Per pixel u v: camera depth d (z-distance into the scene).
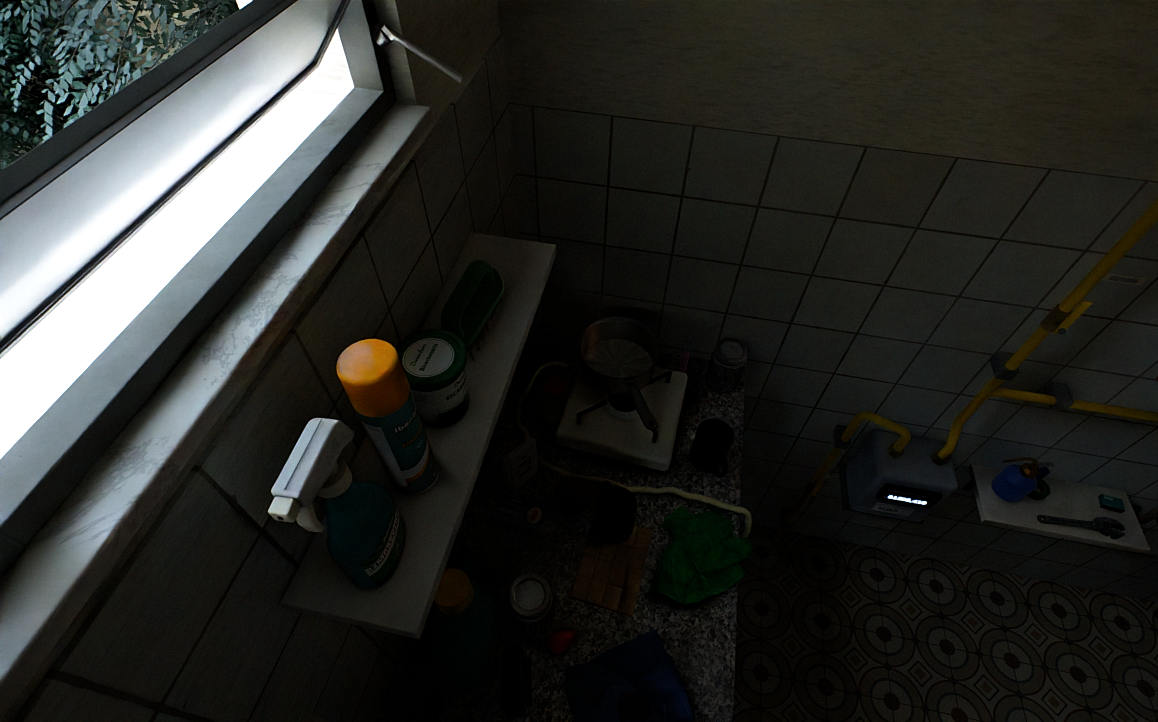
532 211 1.263
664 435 1.285
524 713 0.981
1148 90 0.868
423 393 0.673
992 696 1.819
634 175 1.147
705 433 1.314
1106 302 1.155
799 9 0.877
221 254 0.510
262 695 0.603
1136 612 1.989
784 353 1.443
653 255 1.290
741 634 1.918
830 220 1.137
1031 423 1.459
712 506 1.251
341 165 0.639
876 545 2.098
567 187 1.199
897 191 1.065
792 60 0.932
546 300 1.466
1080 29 0.827
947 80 0.910
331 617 0.603
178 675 0.478
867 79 0.932
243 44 0.444
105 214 0.417
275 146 0.666
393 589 0.612
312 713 0.706
